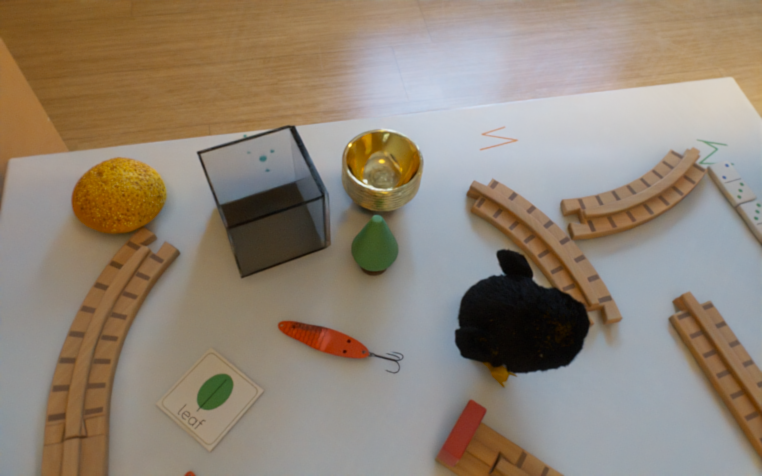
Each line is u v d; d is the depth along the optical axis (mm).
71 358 434
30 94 647
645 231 544
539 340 390
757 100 1498
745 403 455
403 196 497
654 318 498
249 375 447
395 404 444
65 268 482
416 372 458
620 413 453
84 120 1303
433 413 442
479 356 401
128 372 441
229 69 1417
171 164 544
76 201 483
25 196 514
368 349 465
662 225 549
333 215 528
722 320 491
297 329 464
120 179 483
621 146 597
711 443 446
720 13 1675
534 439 438
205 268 491
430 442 431
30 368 437
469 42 1531
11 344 446
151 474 406
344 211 531
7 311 459
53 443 404
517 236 520
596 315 495
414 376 456
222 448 418
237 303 477
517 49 1531
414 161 515
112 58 1407
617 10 1647
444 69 1472
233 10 1528
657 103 633
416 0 1604
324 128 580
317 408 438
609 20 1621
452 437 396
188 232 508
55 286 473
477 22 1575
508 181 563
